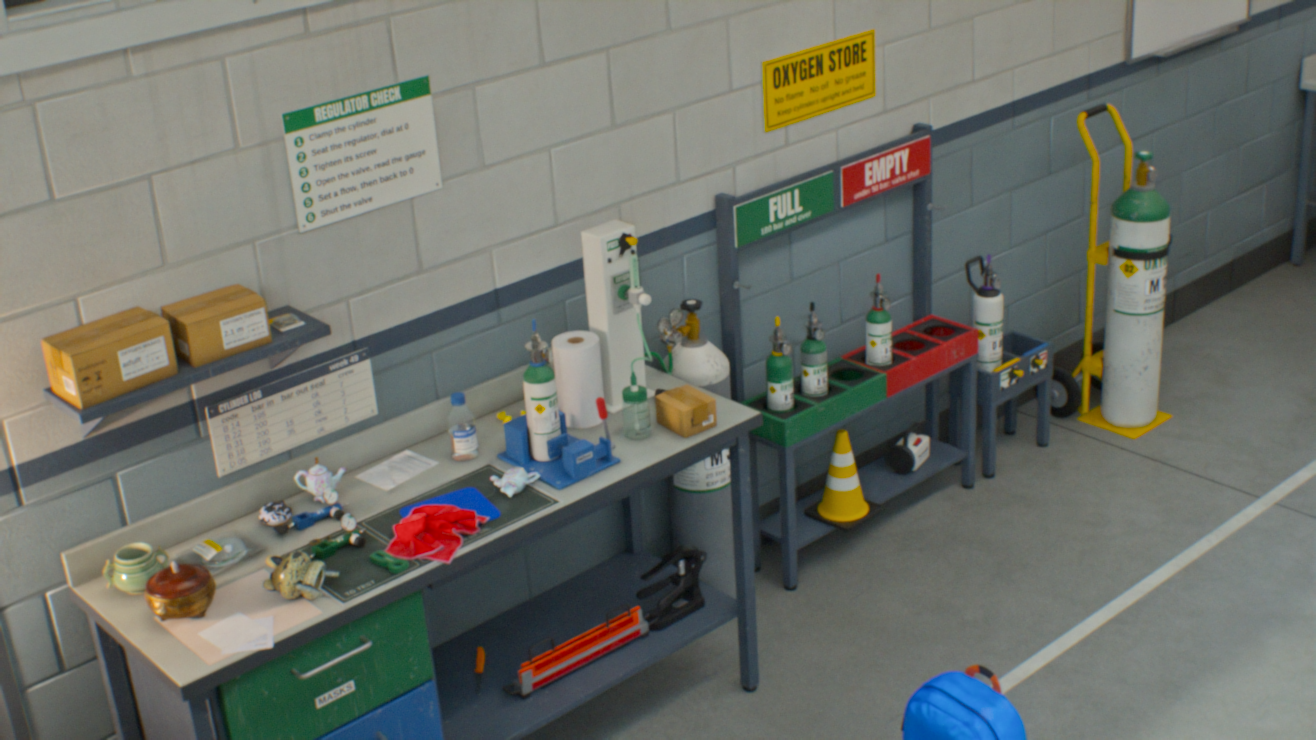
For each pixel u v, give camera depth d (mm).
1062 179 6073
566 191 4509
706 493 4912
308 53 3869
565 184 4500
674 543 5059
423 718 3917
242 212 3869
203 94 3721
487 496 4072
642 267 4777
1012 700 4635
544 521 3974
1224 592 5052
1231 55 6636
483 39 4190
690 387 4381
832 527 5292
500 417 4441
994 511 5594
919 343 5512
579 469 4100
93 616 3731
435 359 4368
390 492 4125
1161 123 6420
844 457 5243
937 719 3940
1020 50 5691
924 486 5784
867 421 5683
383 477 4200
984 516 5568
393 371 4286
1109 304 5932
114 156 3619
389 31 4003
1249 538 5325
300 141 3912
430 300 4303
